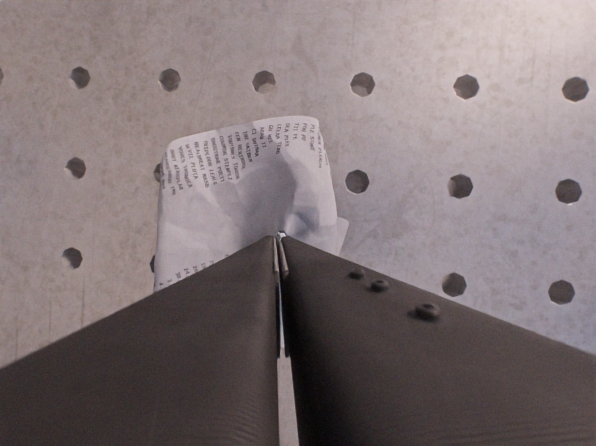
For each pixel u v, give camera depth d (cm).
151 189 12.5
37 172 12.9
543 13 11.3
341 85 11.9
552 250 11.4
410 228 11.8
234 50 12.2
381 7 11.7
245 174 11.8
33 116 12.9
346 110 11.9
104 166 12.6
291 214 10.2
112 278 12.7
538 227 11.4
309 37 11.9
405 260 11.8
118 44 12.5
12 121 12.9
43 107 12.8
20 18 12.8
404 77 11.7
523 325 11.5
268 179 11.4
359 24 11.8
